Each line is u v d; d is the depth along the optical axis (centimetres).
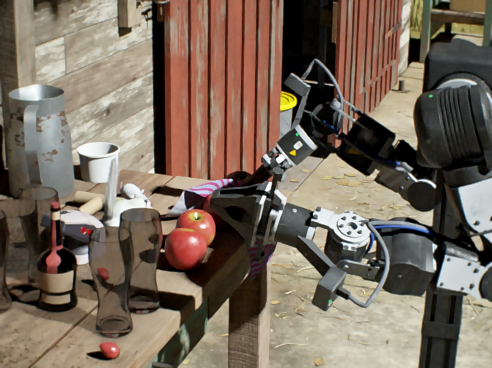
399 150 163.1
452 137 122.5
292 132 167.5
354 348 303.7
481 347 304.4
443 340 151.1
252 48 339.3
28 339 132.5
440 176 142.3
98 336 134.1
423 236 129.6
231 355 197.2
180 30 276.4
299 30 707.2
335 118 166.0
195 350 301.1
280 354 299.6
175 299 145.5
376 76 554.4
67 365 126.3
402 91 616.3
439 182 142.6
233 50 321.0
